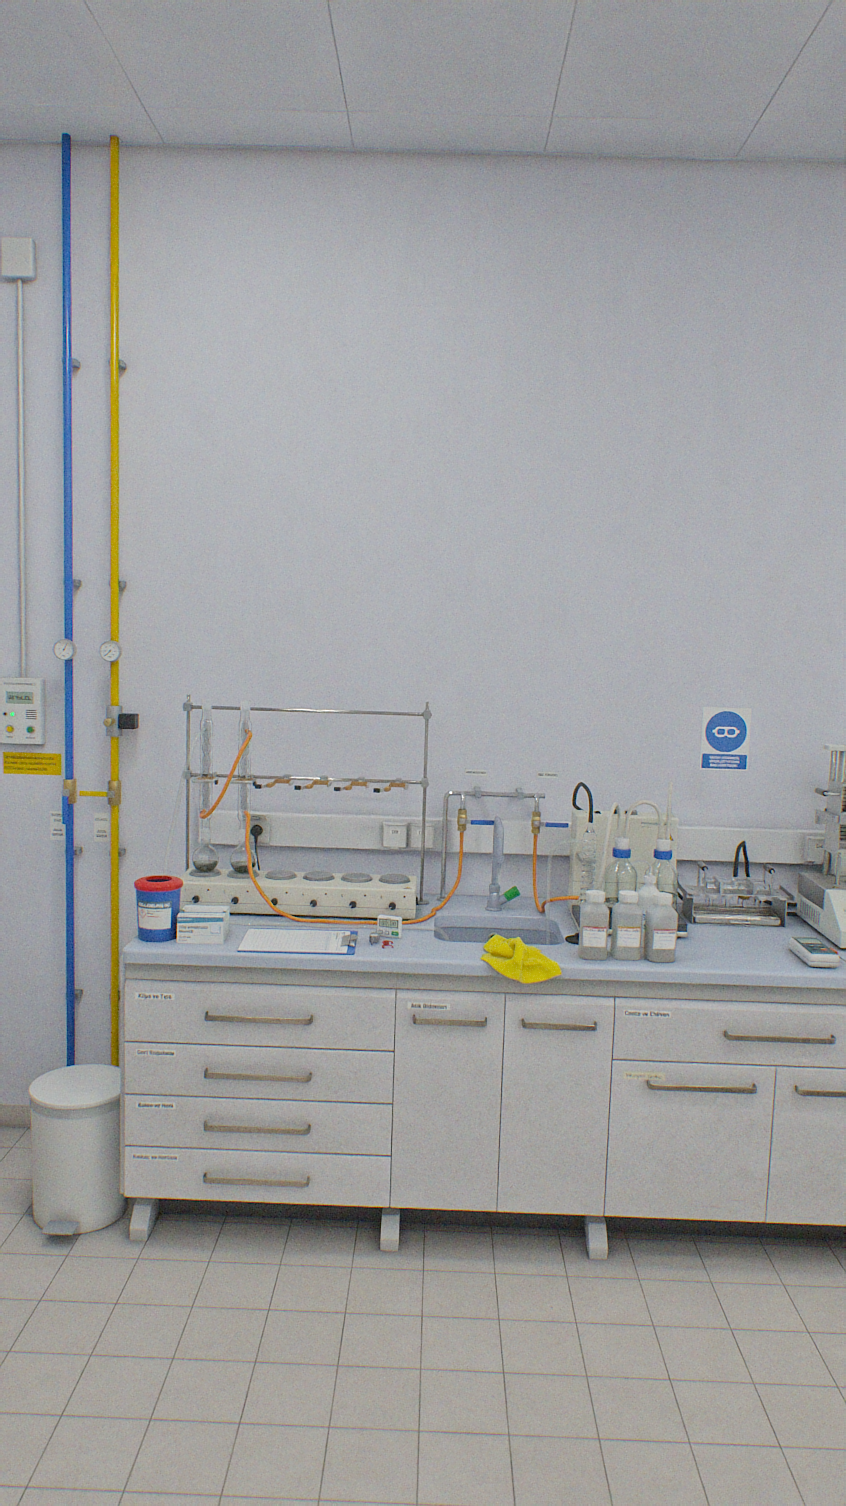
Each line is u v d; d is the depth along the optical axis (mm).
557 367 3397
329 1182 2955
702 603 3468
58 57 2845
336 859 3584
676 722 3511
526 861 3572
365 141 3272
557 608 3479
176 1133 2949
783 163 3317
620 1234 3150
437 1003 2893
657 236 3348
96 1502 2125
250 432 3438
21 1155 3509
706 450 3415
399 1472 2226
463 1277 2913
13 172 3366
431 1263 2974
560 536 3454
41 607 3513
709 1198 2938
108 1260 2941
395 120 3133
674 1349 2642
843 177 3318
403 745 3538
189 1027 2915
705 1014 2882
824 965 2872
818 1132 2911
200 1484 2178
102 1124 3054
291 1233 3101
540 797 3454
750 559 3450
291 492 3456
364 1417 2379
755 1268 2998
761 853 3502
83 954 3638
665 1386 2509
